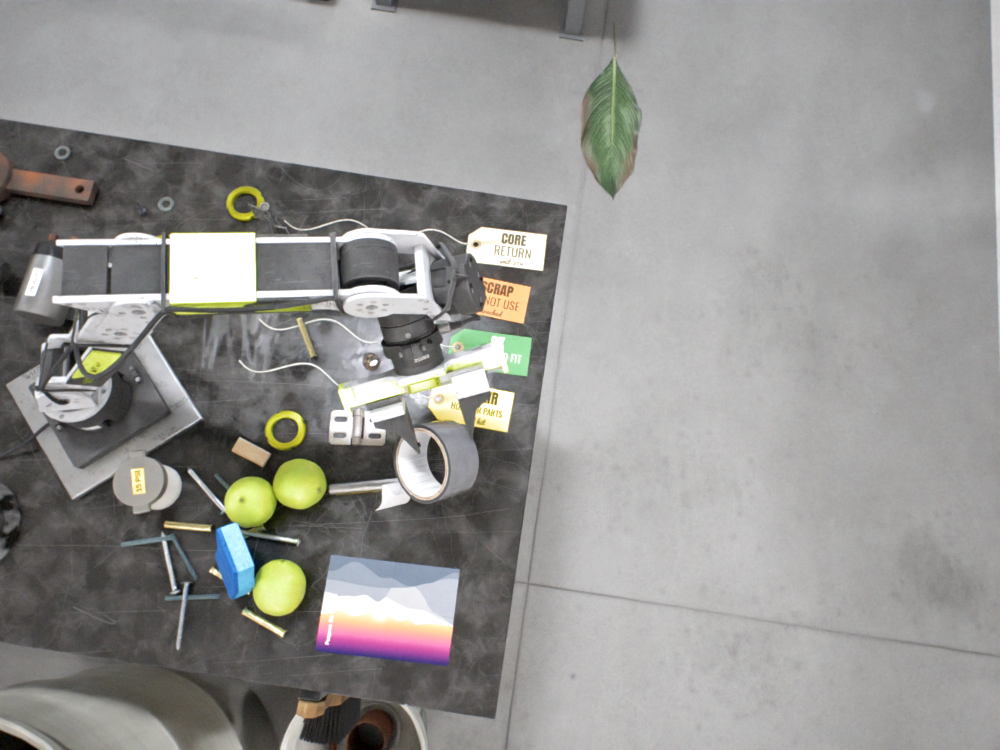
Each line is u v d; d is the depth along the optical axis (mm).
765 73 2421
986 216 2315
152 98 2316
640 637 1957
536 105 2359
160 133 2286
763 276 2236
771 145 2353
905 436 2124
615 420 2105
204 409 1058
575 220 2261
